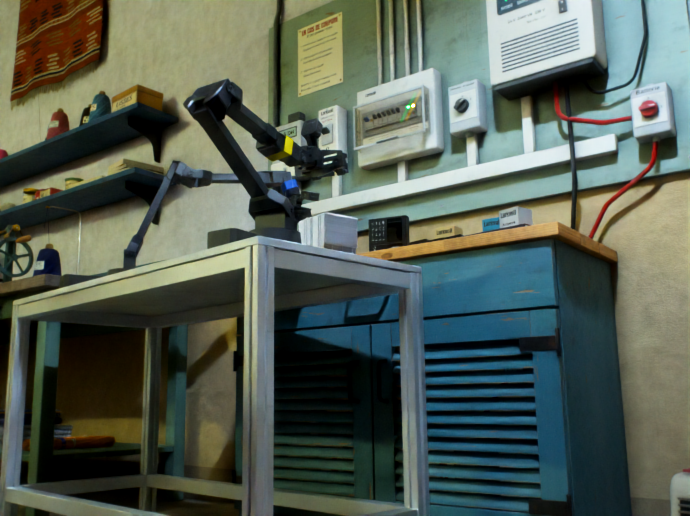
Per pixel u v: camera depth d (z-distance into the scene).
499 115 2.144
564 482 1.482
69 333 3.300
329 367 1.919
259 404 1.253
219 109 1.490
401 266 1.585
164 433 2.906
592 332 1.711
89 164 3.526
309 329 1.993
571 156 1.939
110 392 3.164
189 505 2.580
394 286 1.565
